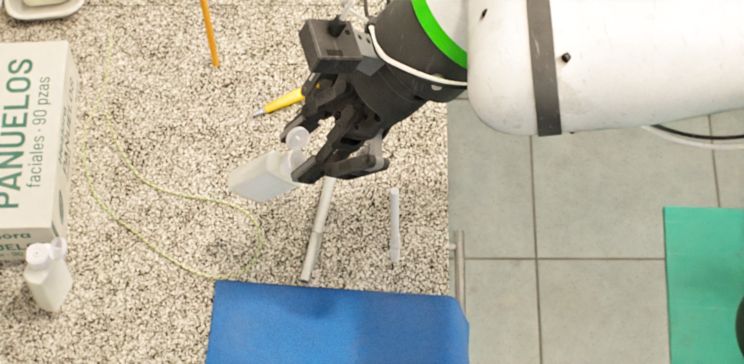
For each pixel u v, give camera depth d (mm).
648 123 1127
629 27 1092
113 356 1515
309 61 1257
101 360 1513
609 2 1109
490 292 2434
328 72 1264
